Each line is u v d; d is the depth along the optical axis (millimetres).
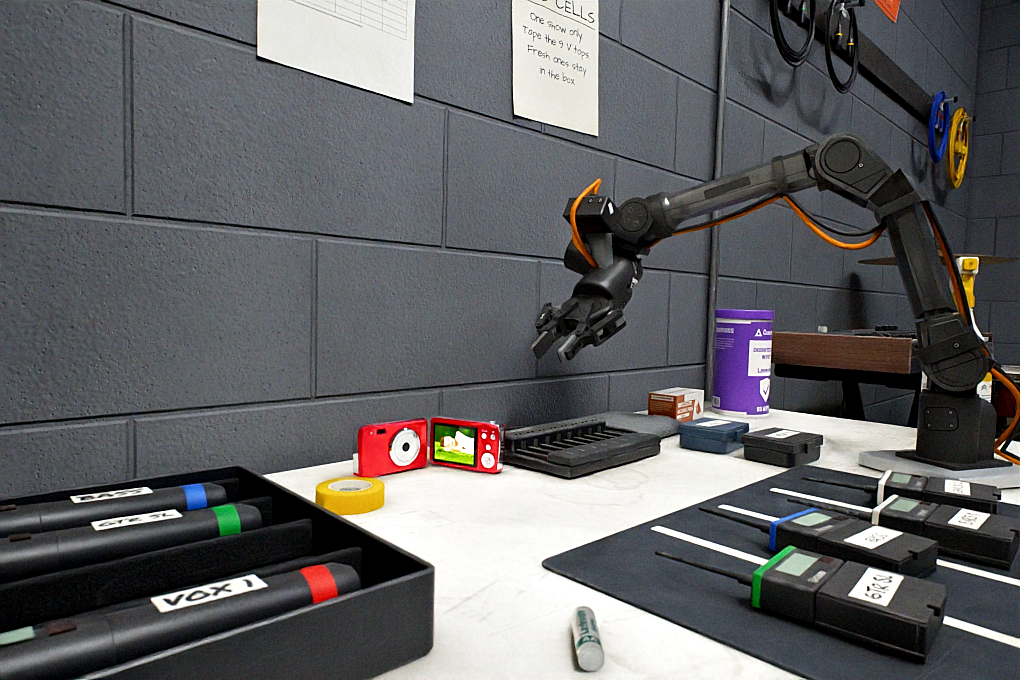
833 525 521
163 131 678
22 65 593
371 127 850
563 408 1157
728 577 479
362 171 845
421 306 924
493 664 361
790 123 1747
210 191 714
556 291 1125
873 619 378
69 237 626
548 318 945
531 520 604
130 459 675
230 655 290
